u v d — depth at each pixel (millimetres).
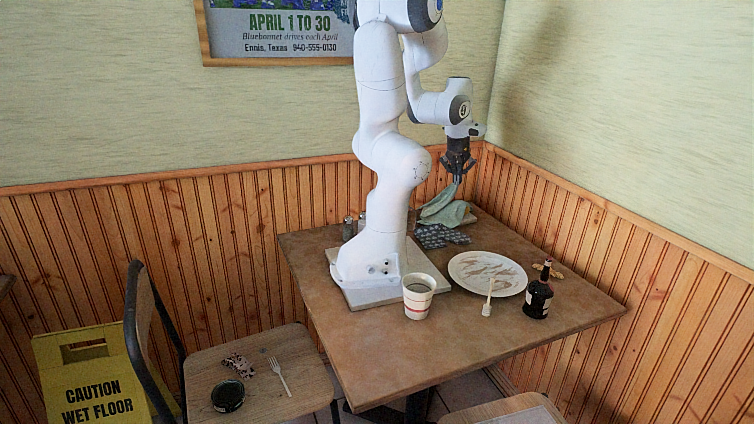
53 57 994
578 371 1312
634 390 1130
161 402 848
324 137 1344
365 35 827
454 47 1378
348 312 1008
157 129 1148
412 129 1454
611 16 1035
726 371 906
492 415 1087
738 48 801
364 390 806
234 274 1439
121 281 1299
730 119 831
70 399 1135
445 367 864
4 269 1157
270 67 1189
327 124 1328
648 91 976
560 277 1158
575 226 1239
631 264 1083
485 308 1002
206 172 1235
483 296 1081
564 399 1389
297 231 1356
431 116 1205
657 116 965
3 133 1022
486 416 1084
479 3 1344
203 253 1361
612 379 1196
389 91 873
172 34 1065
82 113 1066
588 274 1220
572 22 1145
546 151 1303
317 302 1038
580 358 1296
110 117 1093
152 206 1234
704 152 883
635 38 987
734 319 877
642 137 1006
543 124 1298
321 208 1455
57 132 1063
